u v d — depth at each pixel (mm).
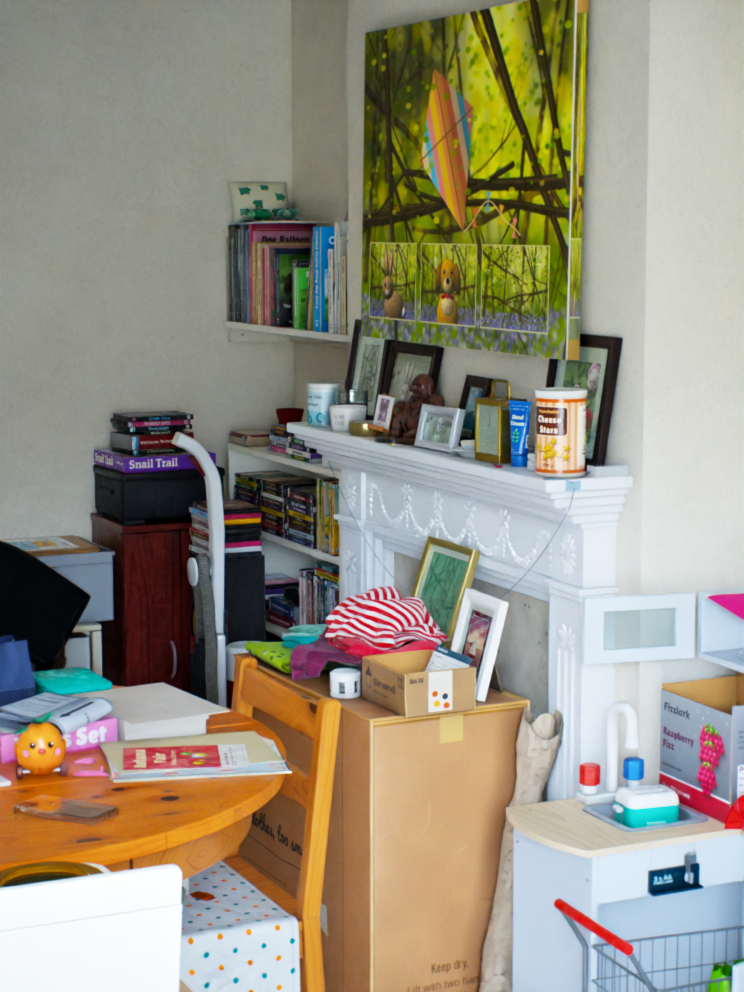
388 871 3952
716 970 3534
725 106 3833
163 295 5920
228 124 5941
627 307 3867
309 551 5384
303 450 5397
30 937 2368
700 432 3897
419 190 4520
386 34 4639
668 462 3874
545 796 4226
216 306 5993
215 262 5975
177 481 5689
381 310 4721
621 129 3850
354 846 3991
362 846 3959
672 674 3937
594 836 3552
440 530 4494
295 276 5520
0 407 5755
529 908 3699
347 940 4048
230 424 6056
